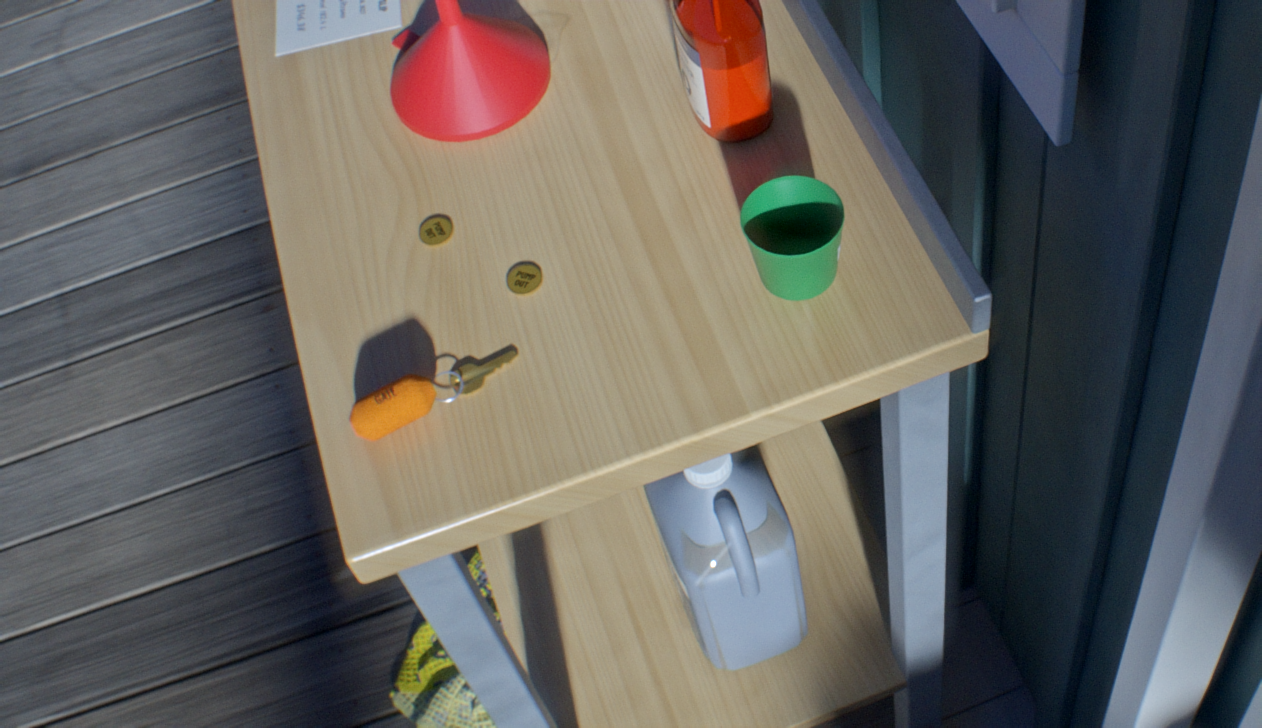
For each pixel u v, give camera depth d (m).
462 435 0.991
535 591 1.565
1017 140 1.226
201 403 2.102
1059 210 1.188
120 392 2.114
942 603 1.385
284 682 1.827
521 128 1.166
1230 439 0.818
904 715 1.587
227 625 1.877
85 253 2.286
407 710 1.801
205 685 1.821
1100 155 1.074
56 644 1.852
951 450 1.697
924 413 1.121
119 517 1.980
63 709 1.792
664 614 1.547
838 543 1.597
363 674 1.836
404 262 1.085
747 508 1.362
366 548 0.937
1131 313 1.062
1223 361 0.791
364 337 1.043
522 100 1.166
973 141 1.271
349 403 1.008
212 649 1.854
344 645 1.861
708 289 1.064
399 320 1.052
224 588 1.912
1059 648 1.535
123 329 2.188
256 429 2.073
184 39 2.597
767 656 1.502
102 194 2.365
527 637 1.531
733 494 1.358
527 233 1.100
